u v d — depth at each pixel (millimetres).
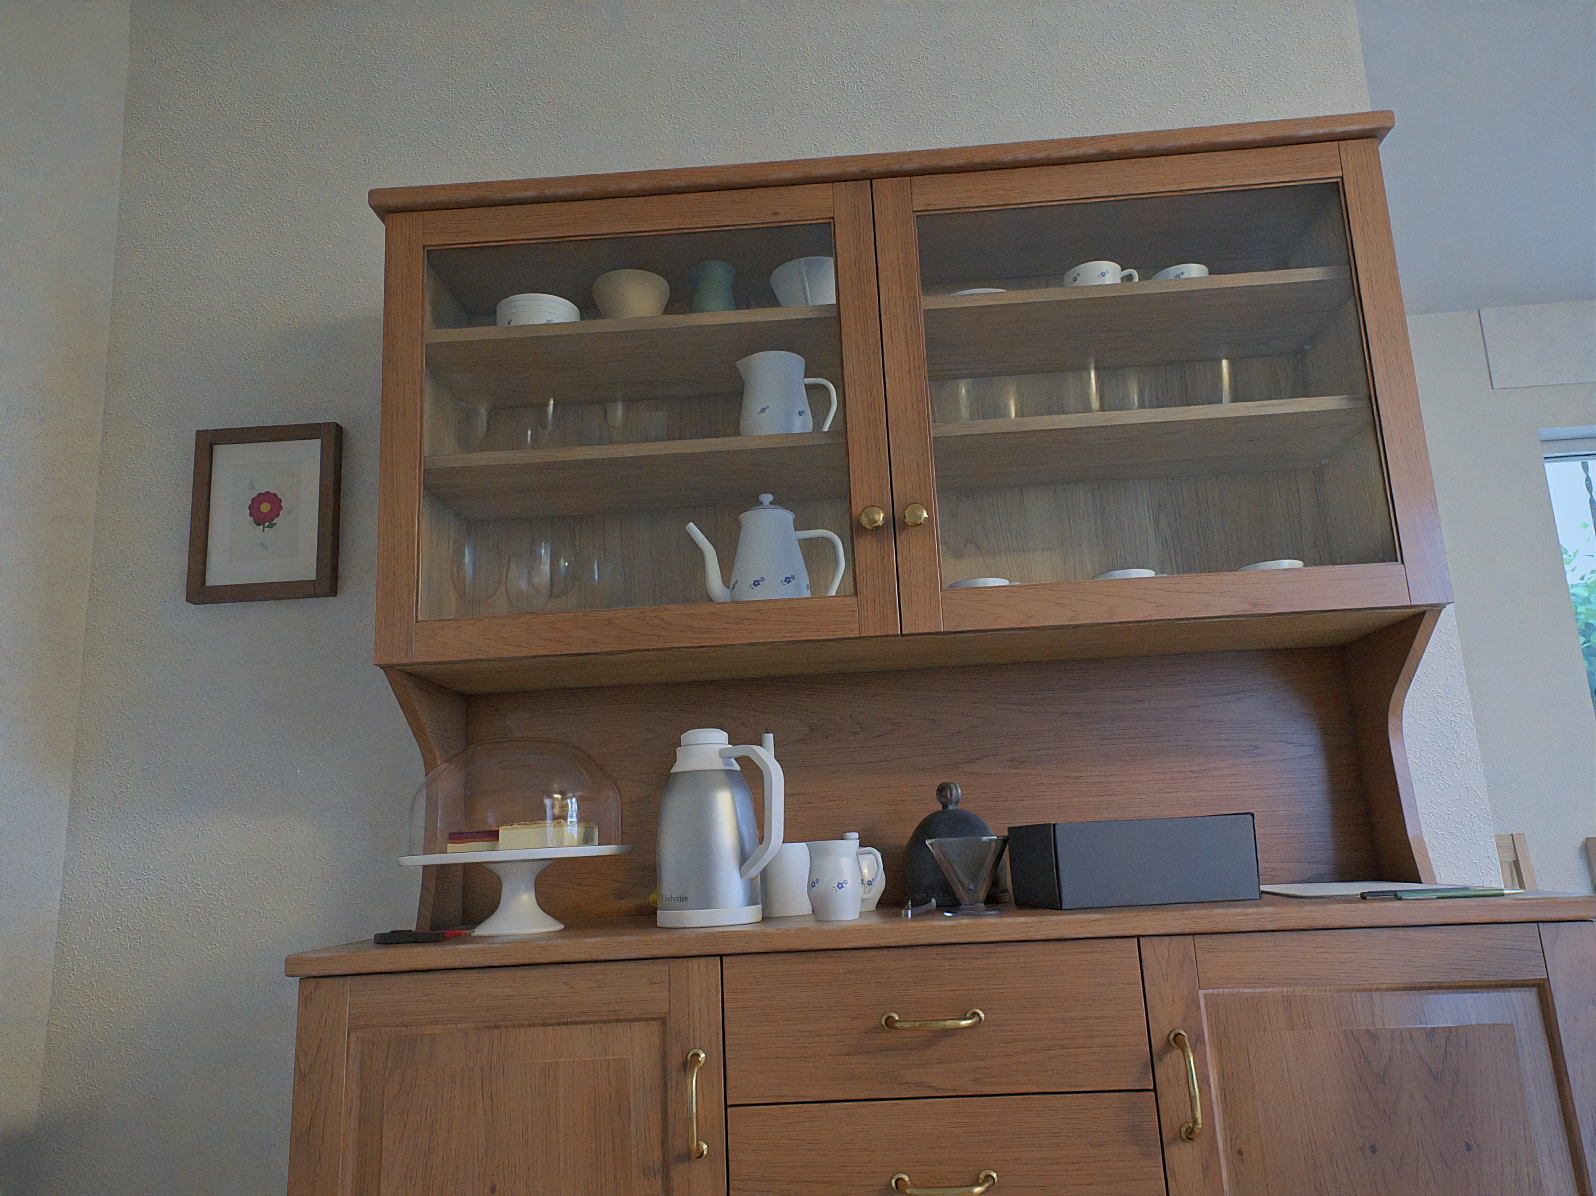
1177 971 1302
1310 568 1523
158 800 1859
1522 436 3780
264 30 2151
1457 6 2438
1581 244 3478
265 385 2002
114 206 2080
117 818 1856
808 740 1809
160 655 1910
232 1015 1783
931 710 1809
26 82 1882
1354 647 1753
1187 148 1644
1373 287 1596
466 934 1406
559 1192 1289
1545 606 3662
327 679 1887
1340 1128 1262
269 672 1894
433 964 1334
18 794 1759
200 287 2047
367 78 2119
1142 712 1792
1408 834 1625
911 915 1409
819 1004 1314
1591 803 3532
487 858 1403
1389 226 1614
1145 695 1797
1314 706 1780
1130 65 2045
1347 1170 1253
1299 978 1295
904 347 1614
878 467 1579
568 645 1549
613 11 2123
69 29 1997
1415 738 1778
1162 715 1789
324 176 2082
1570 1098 1258
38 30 1920
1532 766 3562
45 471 1857
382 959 1339
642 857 1784
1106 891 1410
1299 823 1745
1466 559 3705
